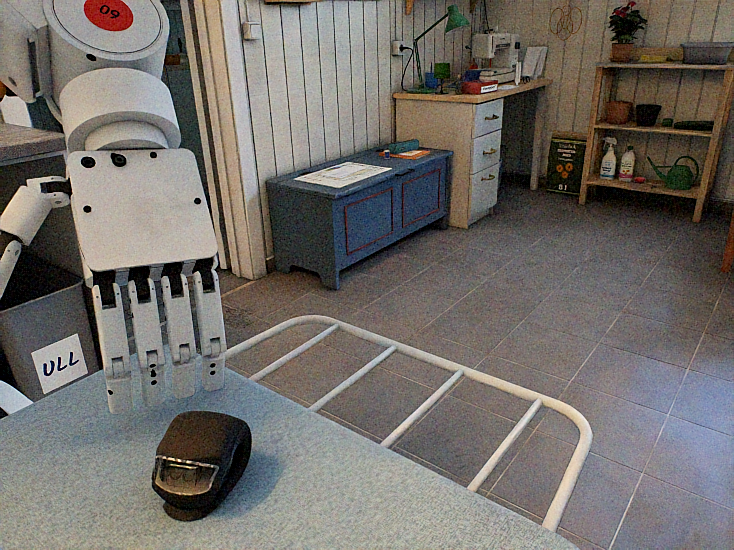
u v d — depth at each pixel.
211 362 0.373
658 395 1.794
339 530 0.292
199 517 0.301
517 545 0.281
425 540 0.285
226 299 2.519
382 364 2.004
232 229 2.636
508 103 3.961
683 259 2.770
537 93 3.712
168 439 0.310
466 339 2.142
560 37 3.598
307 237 2.571
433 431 1.670
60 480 0.331
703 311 2.286
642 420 1.686
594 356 2.009
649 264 2.728
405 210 2.884
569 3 3.501
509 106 3.967
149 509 0.309
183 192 0.368
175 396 0.376
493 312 2.335
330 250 2.507
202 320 0.364
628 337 2.120
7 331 1.364
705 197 3.205
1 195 1.681
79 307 1.491
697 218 3.233
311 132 2.783
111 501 0.315
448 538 0.286
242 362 2.044
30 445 0.360
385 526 0.294
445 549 0.280
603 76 3.522
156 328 0.349
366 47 2.962
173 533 0.294
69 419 0.383
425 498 0.310
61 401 0.402
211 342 0.371
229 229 2.671
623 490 1.441
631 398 1.784
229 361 2.052
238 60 2.326
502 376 1.915
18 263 1.697
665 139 3.432
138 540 0.290
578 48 3.555
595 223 3.285
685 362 1.958
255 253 2.656
